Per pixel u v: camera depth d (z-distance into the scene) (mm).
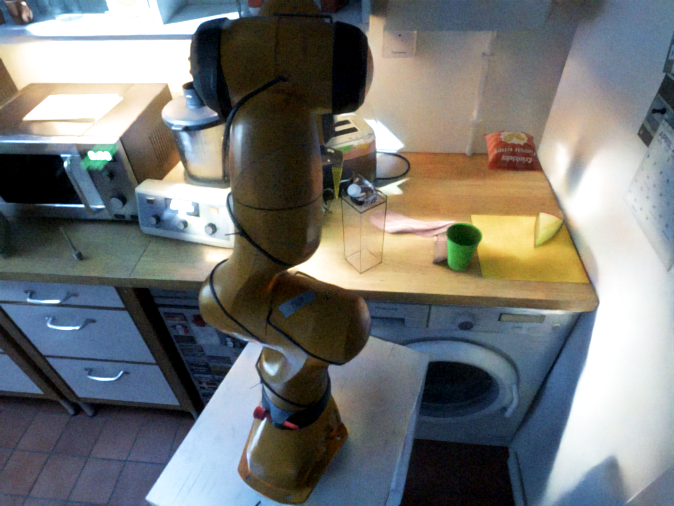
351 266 1145
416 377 926
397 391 905
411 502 1552
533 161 1141
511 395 1324
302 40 488
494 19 1086
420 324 1201
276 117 455
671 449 766
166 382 1551
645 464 837
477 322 1169
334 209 1321
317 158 499
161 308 1292
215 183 1245
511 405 1297
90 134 1157
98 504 1595
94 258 1211
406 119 1460
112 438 1768
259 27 491
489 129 1453
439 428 1611
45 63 1463
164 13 1145
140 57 1414
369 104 1340
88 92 1356
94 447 1745
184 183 1290
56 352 1490
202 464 816
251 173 476
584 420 1083
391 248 1187
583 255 1125
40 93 1367
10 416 1857
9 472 1689
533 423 1422
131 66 1438
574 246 1161
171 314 1302
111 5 1143
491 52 1267
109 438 1769
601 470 994
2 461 1721
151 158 1304
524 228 1215
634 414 878
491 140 1218
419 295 1077
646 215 825
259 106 461
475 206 1301
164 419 1817
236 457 823
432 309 1153
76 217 1317
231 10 1213
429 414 1476
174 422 1805
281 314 586
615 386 951
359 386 917
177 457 828
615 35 1013
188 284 1144
